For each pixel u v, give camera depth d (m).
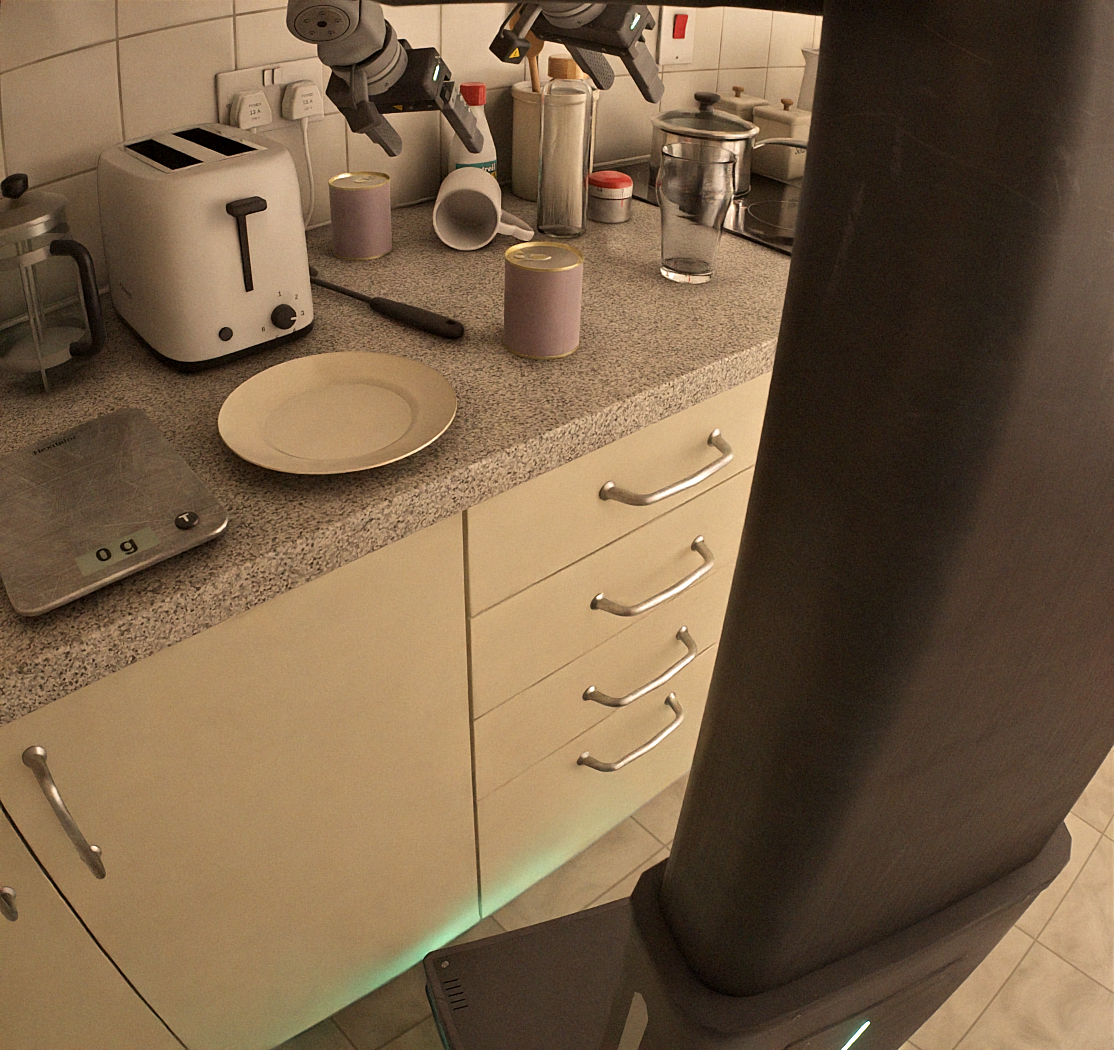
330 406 0.764
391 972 1.078
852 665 0.246
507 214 1.137
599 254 1.096
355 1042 1.135
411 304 0.954
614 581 0.975
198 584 0.581
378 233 1.050
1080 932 1.253
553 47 1.266
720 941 0.353
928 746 0.276
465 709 0.900
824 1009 0.389
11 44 0.753
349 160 1.144
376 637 0.760
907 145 0.177
